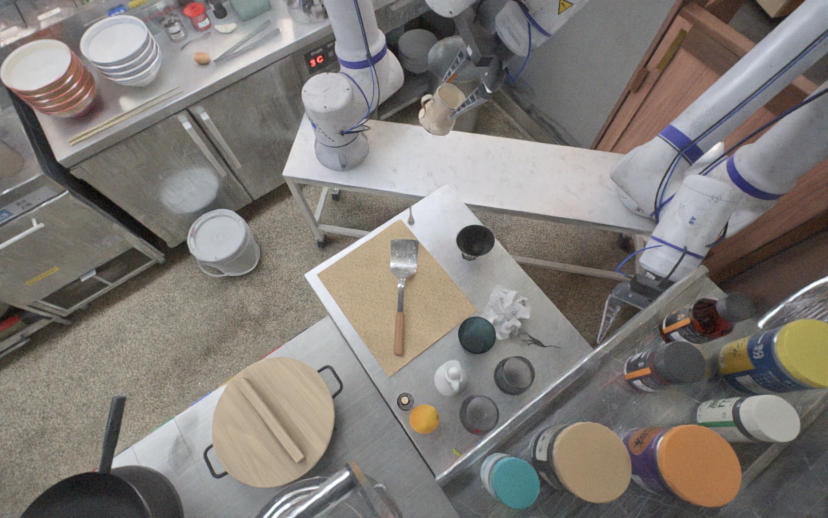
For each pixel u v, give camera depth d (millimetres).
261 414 1028
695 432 404
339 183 1491
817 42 741
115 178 1509
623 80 1622
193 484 1097
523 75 2080
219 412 1064
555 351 1063
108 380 1859
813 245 1230
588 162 1494
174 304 1986
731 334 552
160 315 1968
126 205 1626
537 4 709
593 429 408
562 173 1479
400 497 1072
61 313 1844
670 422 514
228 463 1018
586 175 1473
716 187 755
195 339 1919
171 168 1618
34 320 1808
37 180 1326
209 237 1869
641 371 488
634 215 1408
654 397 526
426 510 1059
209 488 1092
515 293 1107
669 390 528
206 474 1105
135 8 1430
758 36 2529
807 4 777
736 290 1412
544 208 1428
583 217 1411
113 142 1399
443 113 914
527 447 508
